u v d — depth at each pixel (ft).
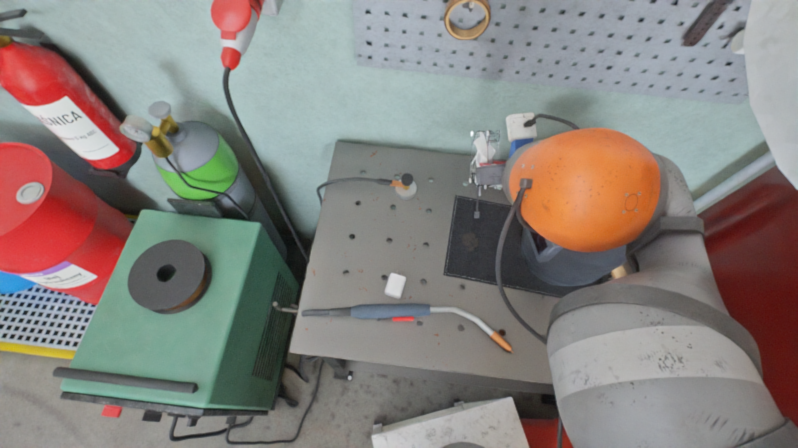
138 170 4.950
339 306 3.107
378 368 4.825
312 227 5.935
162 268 3.464
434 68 2.945
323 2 2.618
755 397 0.773
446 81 3.107
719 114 3.101
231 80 3.358
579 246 1.221
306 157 4.276
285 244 6.023
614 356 0.865
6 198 3.815
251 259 3.719
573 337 0.962
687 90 2.871
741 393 0.769
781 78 0.613
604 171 1.094
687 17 2.389
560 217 1.165
